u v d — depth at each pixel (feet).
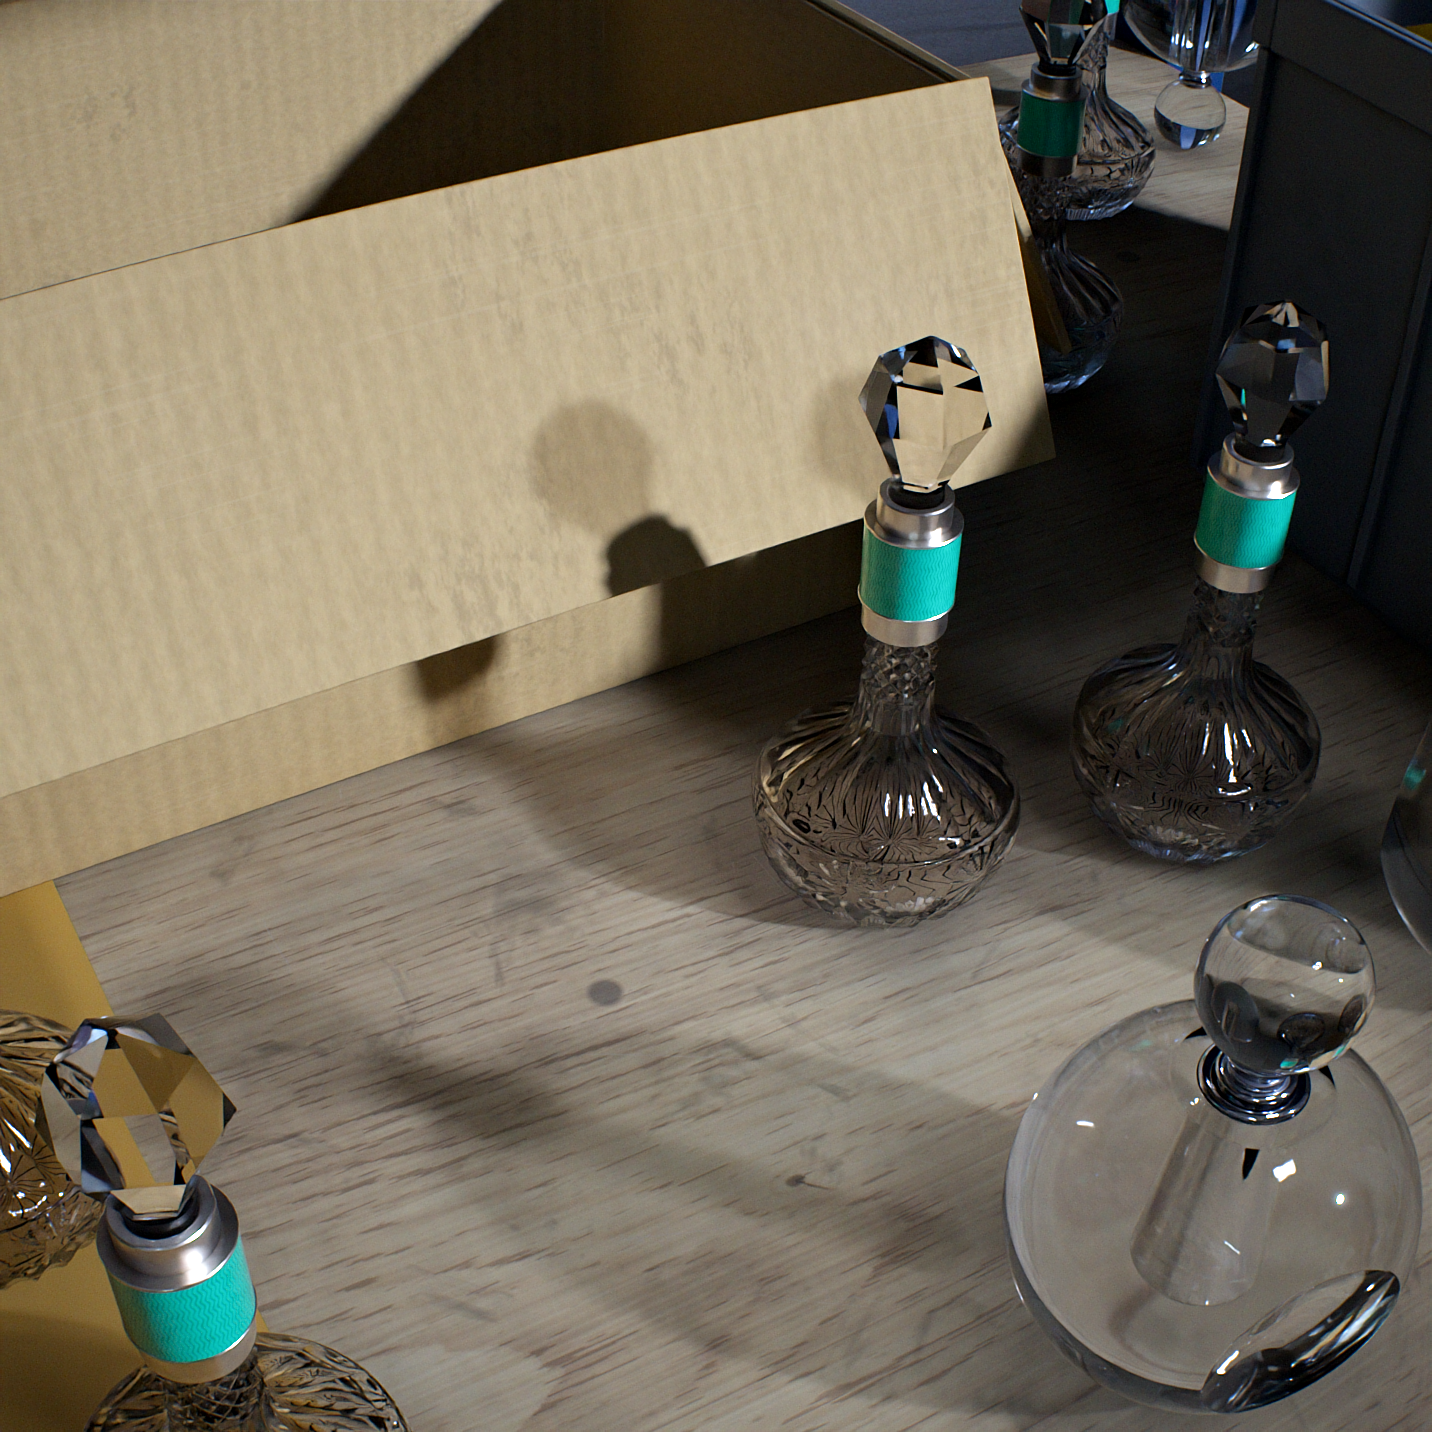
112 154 1.922
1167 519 2.022
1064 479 2.072
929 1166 1.397
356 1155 1.390
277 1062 1.452
